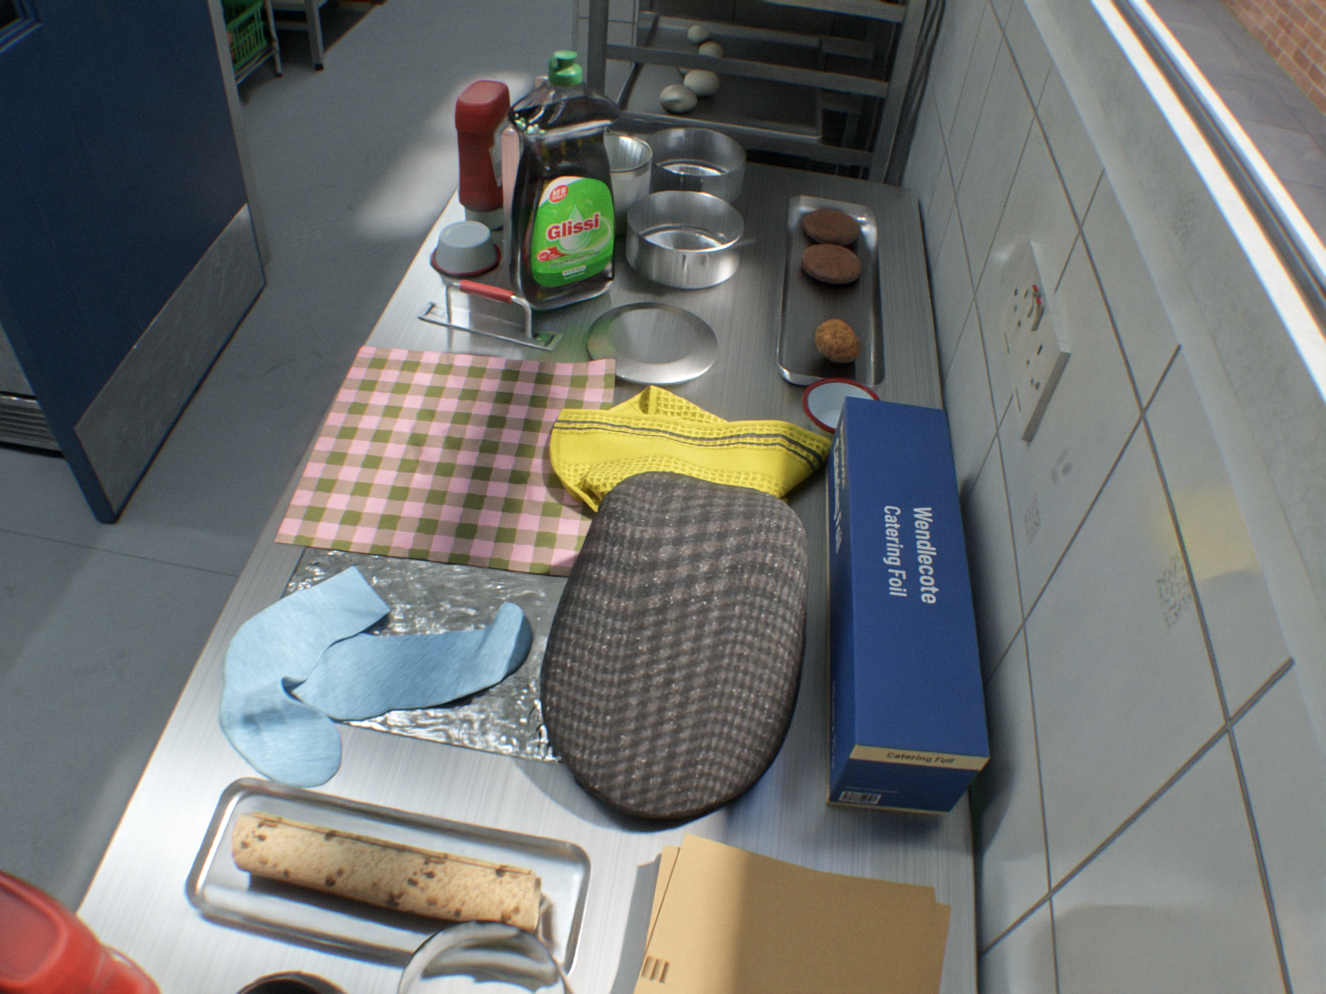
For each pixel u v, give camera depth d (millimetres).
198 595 1807
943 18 1257
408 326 988
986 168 937
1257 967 323
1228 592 397
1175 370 479
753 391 956
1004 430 776
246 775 642
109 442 1843
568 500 839
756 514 698
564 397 928
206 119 2014
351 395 909
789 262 1114
